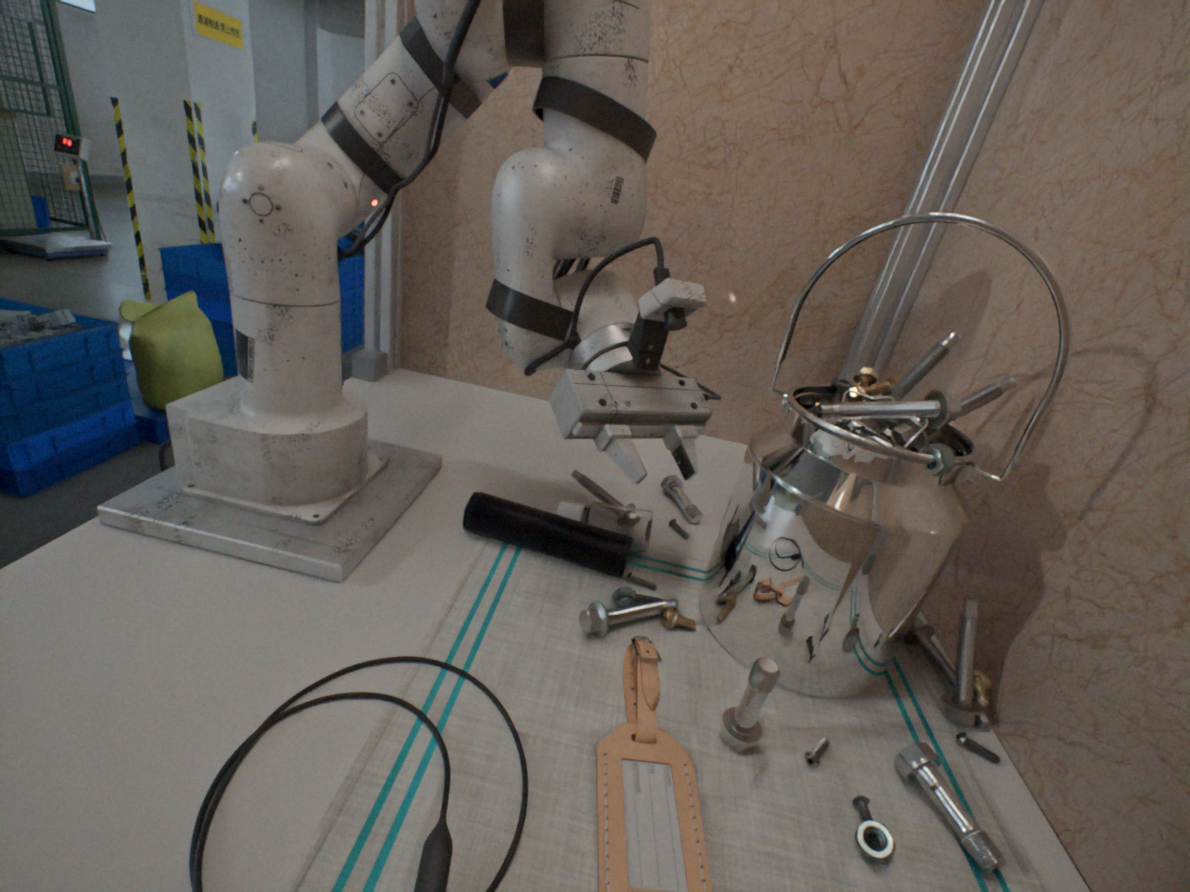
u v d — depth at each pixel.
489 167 0.734
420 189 0.758
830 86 0.643
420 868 0.258
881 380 0.729
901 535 0.344
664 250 0.744
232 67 3.131
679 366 0.807
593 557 0.479
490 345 0.836
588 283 0.426
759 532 0.396
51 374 1.653
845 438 0.352
